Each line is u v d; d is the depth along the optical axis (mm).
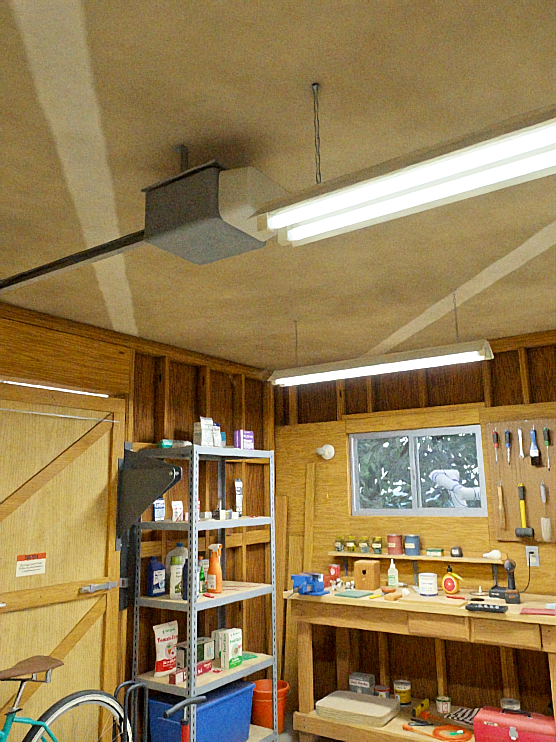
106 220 2212
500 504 3838
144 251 2501
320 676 4513
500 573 3833
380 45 1367
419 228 2329
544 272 2833
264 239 1777
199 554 4152
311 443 4755
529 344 3945
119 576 3480
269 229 1449
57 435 3291
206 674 3491
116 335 3722
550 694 3658
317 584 3835
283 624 4676
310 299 3167
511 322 3681
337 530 4515
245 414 4827
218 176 1661
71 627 3216
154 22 1289
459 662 3977
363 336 3950
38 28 1300
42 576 3116
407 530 4214
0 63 1403
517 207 2170
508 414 3952
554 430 3760
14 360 3141
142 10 1257
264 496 4883
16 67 1417
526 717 3204
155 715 3427
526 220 2277
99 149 1757
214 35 1328
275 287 2971
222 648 3622
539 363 3978
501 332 3914
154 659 3705
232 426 4674
